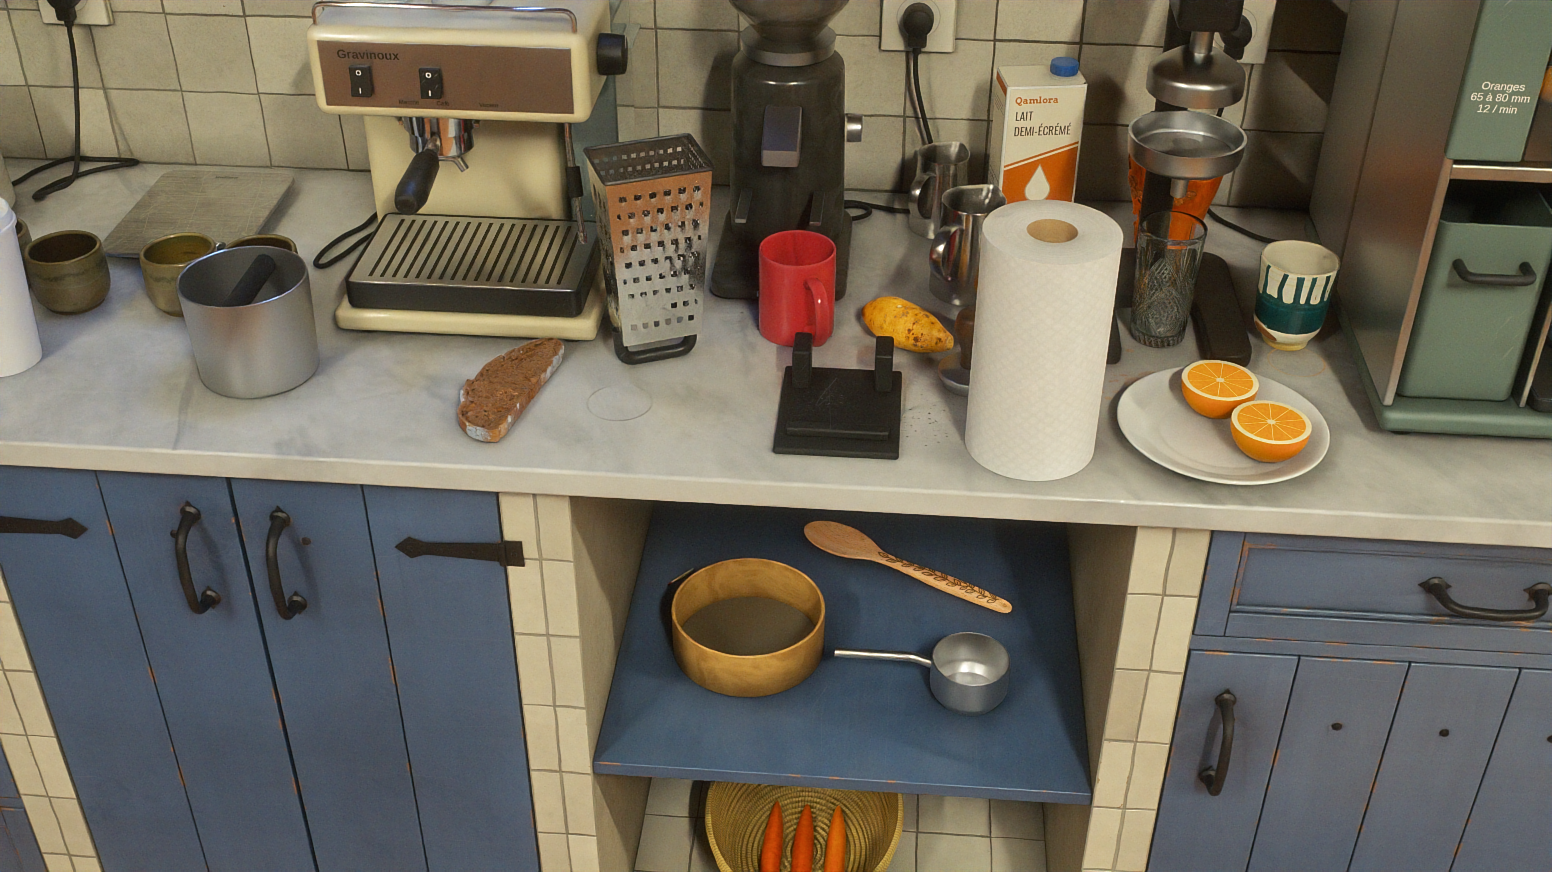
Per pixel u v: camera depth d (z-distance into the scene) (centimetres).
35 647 179.0
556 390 167.7
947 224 176.8
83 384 168.4
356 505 163.9
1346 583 159.9
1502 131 141.4
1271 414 156.8
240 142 209.0
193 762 187.2
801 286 170.4
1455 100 141.5
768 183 182.4
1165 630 164.1
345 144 207.9
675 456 158.3
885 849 215.5
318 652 175.7
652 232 160.0
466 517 163.6
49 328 177.6
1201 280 182.4
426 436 160.9
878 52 195.1
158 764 187.9
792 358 164.9
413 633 173.0
